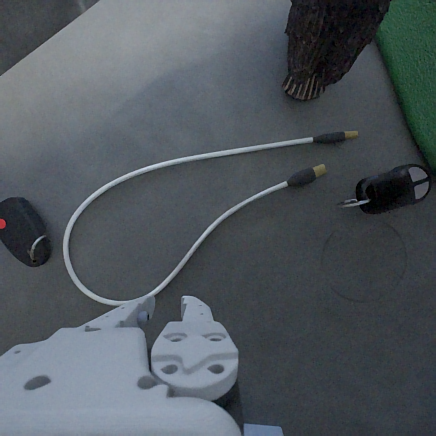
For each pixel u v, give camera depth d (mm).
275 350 232
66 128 218
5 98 216
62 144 219
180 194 222
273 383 234
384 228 226
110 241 224
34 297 227
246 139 220
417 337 232
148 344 230
